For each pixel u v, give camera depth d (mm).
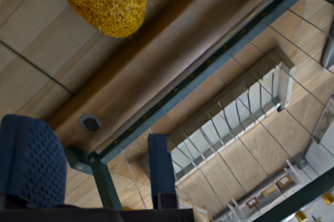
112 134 250
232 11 219
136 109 256
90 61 202
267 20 212
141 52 204
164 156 103
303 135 3220
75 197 361
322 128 3032
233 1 211
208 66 221
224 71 282
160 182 97
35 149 86
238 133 385
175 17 195
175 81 233
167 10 197
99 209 58
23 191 76
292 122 2521
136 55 204
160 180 98
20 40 164
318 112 2728
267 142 2623
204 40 229
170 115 296
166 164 102
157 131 309
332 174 145
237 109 343
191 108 307
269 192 4155
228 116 342
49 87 201
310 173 4332
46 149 95
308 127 3025
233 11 220
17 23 156
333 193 4178
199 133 338
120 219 64
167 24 196
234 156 2417
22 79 185
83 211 56
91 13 155
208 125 333
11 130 79
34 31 164
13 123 81
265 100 364
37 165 87
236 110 341
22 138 81
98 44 194
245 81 305
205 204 3450
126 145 249
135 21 172
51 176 98
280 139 2795
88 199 386
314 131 3293
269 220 153
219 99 313
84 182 341
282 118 2265
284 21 267
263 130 2255
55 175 102
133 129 239
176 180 411
